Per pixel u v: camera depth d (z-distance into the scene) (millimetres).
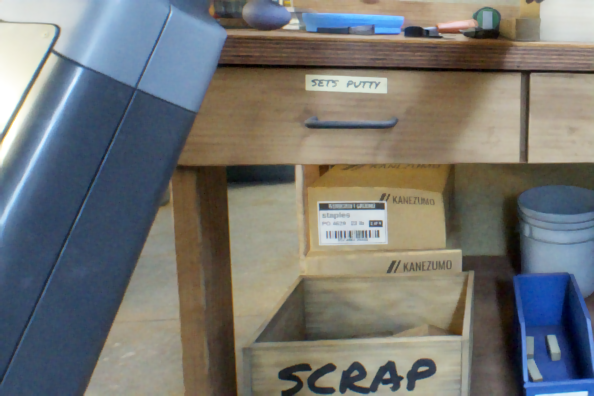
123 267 302
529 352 1028
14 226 251
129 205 304
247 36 676
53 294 267
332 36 719
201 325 764
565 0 856
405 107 727
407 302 1061
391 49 705
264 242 2041
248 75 691
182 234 744
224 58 675
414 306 1064
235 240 2051
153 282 1707
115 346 1371
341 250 1131
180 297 755
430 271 1149
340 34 849
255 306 1584
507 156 758
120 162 297
